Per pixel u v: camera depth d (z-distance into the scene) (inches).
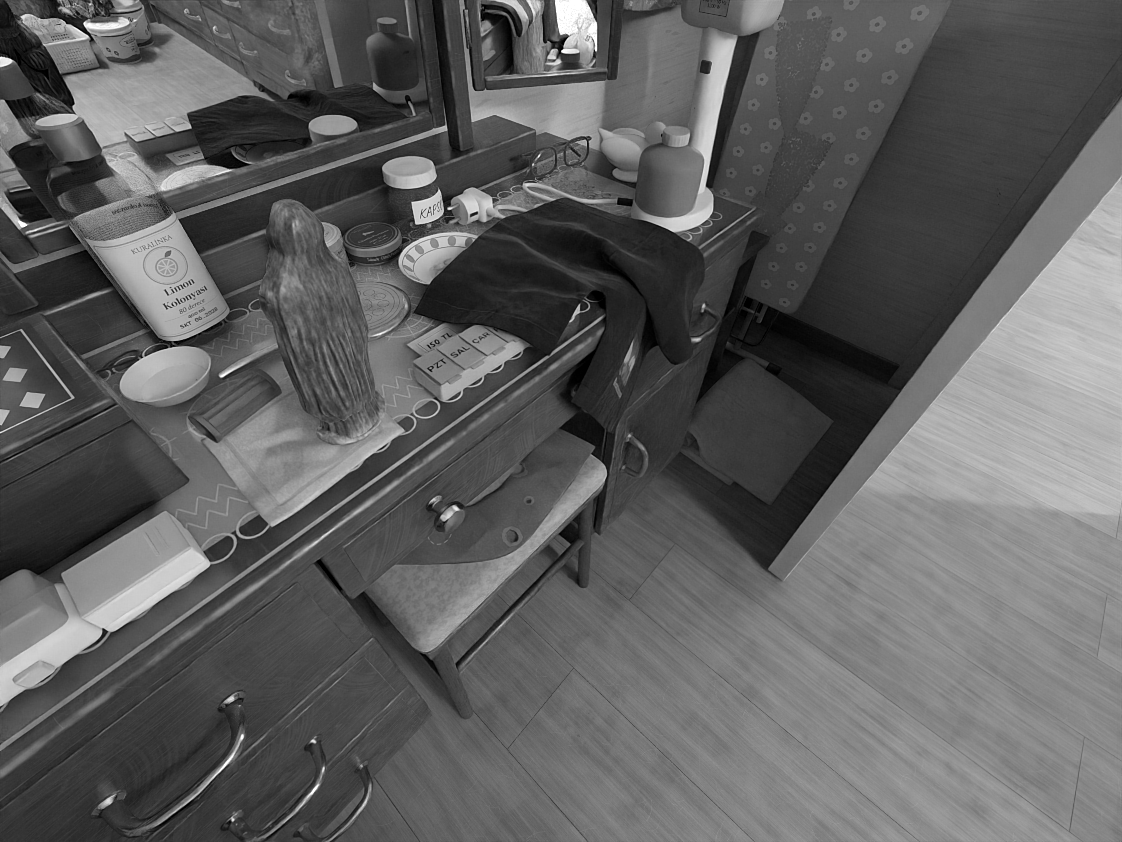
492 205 27.30
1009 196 46.33
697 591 44.97
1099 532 49.76
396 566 26.97
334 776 25.89
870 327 61.35
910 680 40.39
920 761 36.75
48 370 13.70
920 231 52.46
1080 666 41.35
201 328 19.74
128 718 13.61
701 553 47.44
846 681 40.25
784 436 56.51
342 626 19.34
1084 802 35.32
